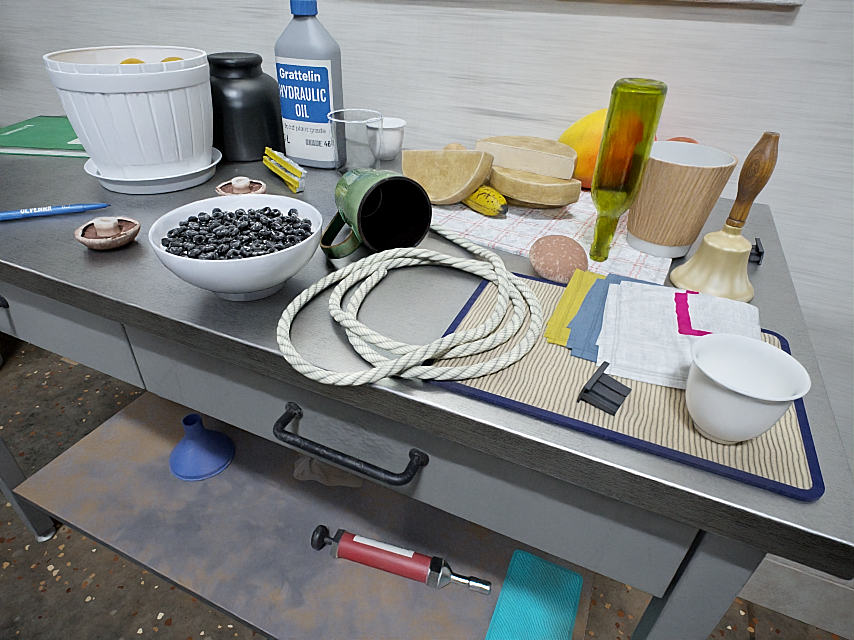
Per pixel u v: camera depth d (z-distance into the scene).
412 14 0.845
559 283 0.543
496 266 0.530
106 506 1.113
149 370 0.609
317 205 0.716
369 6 0.867
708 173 0.528
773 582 1.123
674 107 0.758
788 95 0.696
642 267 0.578
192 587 0.973
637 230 0.601
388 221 0.645
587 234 0.649
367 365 0.427
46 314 0.646
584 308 0.483
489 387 0.403
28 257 0.568
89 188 0.747
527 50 0.801
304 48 0.752
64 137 0.911
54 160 0.848
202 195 0.736
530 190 0.648
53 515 1.102
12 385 1.716
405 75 0.901
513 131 0.872
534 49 0.796
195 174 0.748
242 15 0.973
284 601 0.956
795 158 0.728
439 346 0.412
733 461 0.347
